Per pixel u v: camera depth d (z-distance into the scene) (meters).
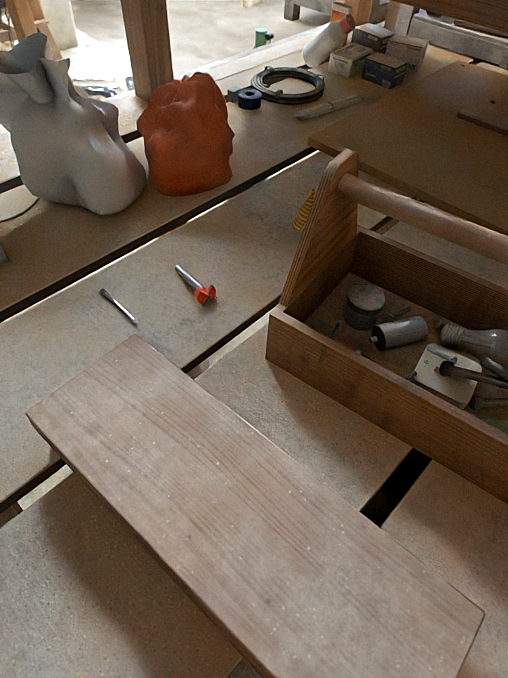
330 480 0.494
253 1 3.200
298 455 0.511
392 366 0.581
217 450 0.426
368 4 1.420
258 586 0.354
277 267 0.711
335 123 0.990
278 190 0.848
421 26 2.489
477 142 0.958
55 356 0.587
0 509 0.474
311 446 0.519
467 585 0.432
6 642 0.391
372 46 1.273
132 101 1.064
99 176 0.710
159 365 0.486
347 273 0.689
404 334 0.577
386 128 0.984
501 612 0.419
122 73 2.381
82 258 0.709
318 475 0.497
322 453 0.514
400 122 1.004
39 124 0.669
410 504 0.480
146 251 0.725
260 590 0.353
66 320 0.626
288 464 0.420
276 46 1.326
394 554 0.373
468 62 1.303
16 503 0.535
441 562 0.445
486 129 0.998
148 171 0.812
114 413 0.447
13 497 0.478
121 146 0.778
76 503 0.468
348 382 0.518
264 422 0.536
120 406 0.452
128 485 0.402
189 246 0.736
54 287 0.680
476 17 0.593
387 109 1.044
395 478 0.941
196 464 0.416
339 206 0.514
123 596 0.416
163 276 0.689
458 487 0.494
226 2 3.233
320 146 0.940
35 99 0.674
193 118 0.735
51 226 0.756
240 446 0.429
